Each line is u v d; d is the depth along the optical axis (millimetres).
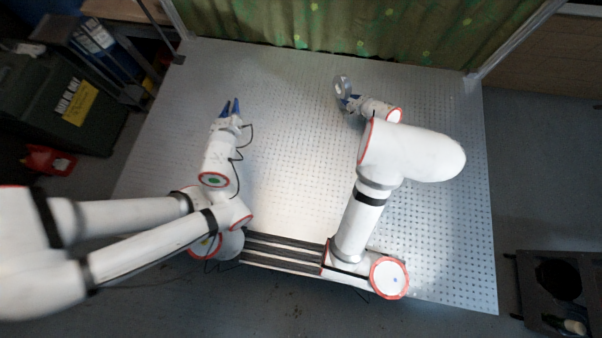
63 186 1975
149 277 1736
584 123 2086
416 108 1127
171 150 1077
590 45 1695
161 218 638
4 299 329
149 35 1528
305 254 894
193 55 1254
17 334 1632
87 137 1795
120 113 2054
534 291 1454
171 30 1424
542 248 1757
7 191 392
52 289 359
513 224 1816
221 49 1265
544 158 1986
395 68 1205
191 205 725
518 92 2201
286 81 1190
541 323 1385
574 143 2026
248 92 1172
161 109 1149
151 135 1103
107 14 1384
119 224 534
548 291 1475
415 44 1120
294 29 1141
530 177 1935
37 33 1390
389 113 792
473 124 1094
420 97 1147
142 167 1054
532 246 1763
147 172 1044
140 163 1058
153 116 1137
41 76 1457
